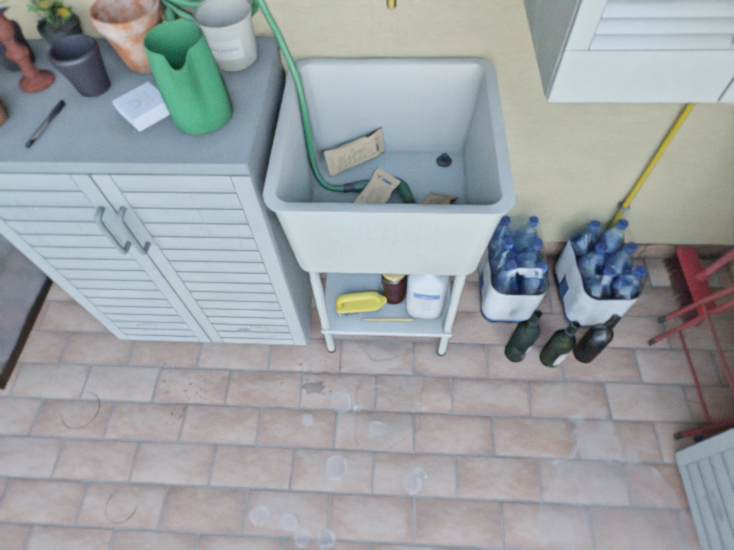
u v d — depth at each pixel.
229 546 1.377
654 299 1.740
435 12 1.088
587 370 1.611
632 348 1.647
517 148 1.417
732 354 1.620
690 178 1.486
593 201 1.596
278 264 1.216
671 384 1.576
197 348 1.706
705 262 1.814
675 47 0.729
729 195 1.541
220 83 0.923
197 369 1.665
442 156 1.310
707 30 0.705
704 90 0.789
